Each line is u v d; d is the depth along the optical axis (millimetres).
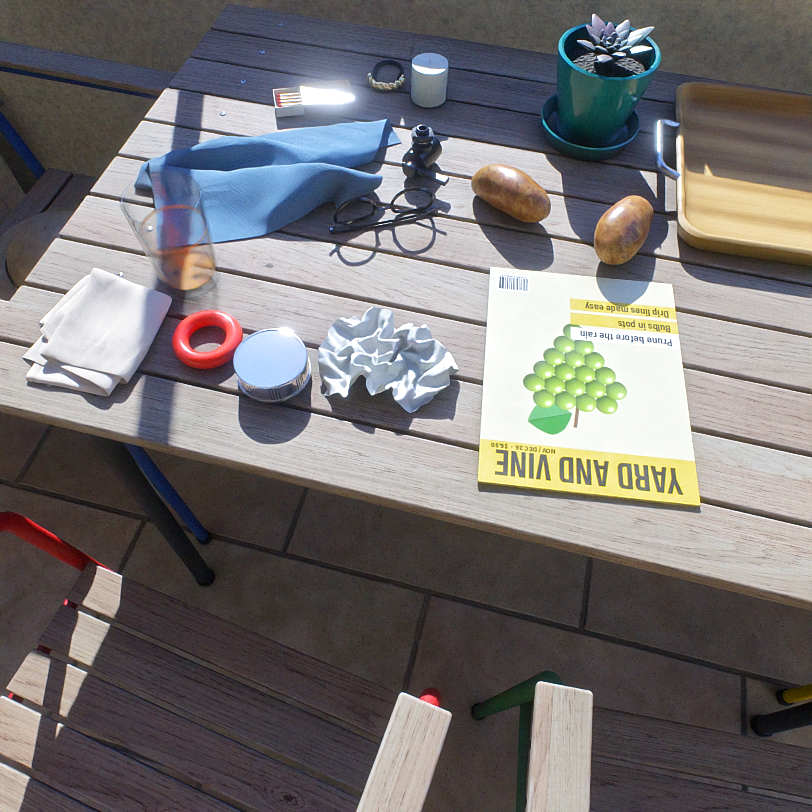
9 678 1202
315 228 781
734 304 728
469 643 1242
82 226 779
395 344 671
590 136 829
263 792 734
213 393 661
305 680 795
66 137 1487
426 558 1326
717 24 964
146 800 729
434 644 1241
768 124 883
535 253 764
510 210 762
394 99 911
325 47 978
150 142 858
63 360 665
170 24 1186
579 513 599
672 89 929
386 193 813
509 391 661
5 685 1196
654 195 817
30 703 1181
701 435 642
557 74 800
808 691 1119
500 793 1117
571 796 540
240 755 753
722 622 1267
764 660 1232
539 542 598
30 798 729
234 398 658
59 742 758
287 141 826
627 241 716
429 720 568
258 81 929
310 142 826
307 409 657
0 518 697
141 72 1044
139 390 662
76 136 1476
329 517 1369
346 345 674
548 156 852
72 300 701
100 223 782
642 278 746
